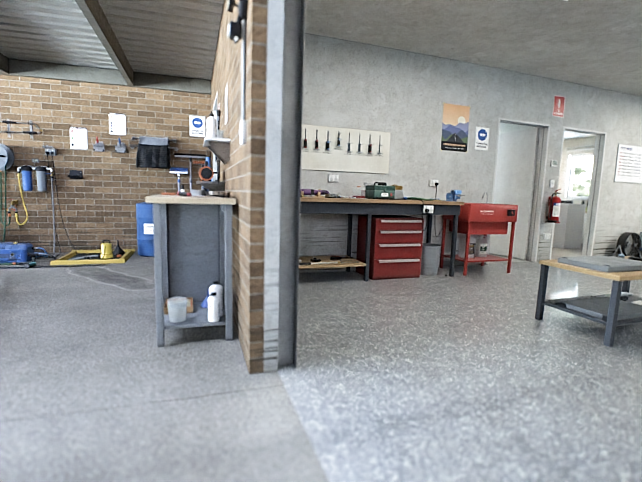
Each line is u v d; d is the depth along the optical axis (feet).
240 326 7.355
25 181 15.761
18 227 16.277
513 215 14.874
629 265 8.178
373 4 10.988
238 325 7.698
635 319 8.152
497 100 16.200
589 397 5.754
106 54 14.628
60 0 10.371
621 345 7.890
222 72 11.021
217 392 5.644
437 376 6.356
